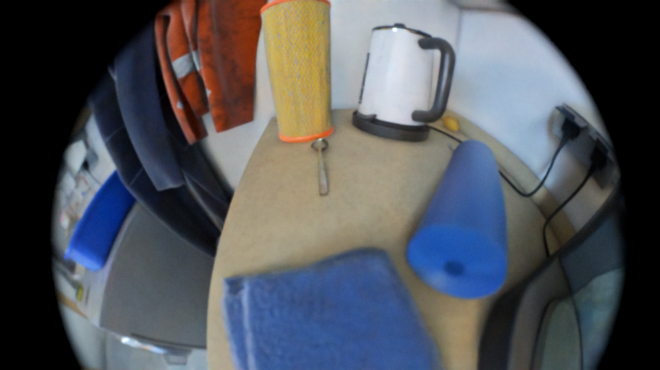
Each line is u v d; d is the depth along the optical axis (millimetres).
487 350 71
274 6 59
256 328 88
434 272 104
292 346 84
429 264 102
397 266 129
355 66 299
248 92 283
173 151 242
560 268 72
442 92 151
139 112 111
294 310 96
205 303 602
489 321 87
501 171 250
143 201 273
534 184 186
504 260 58
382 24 184
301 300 100
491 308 101
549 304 55
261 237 145
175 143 252
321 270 111
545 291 65
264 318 92
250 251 136
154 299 312
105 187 135
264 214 161
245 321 89
